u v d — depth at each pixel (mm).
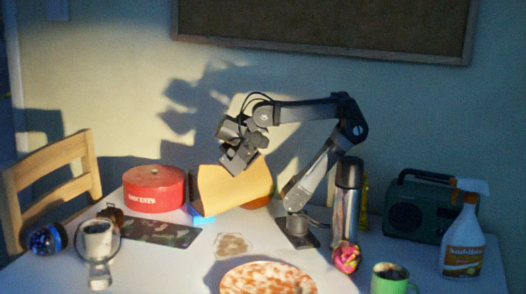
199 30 1768
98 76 1940
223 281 1345
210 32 1759
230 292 1308
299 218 1586
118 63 1903
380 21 1601
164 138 1934
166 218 1693
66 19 1903
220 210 1628
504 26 1526
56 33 1940
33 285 1332
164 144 1941
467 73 1587
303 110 1492
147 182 1724
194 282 1371
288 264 1468
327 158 1543
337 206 1486
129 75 1904
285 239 1597
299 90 1745
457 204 1522
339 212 1486
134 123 1952
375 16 1601
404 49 1603
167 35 1822
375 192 1767
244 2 1700
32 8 1940
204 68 1817
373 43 1624
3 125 4887
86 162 1783
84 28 1903
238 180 1662
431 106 1642
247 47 1754
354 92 1697
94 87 1958
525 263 1693
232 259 1481
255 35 1719
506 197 1654
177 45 1821
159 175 1779
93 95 1968
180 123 1899
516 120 1585
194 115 1875
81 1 1877
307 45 1674
